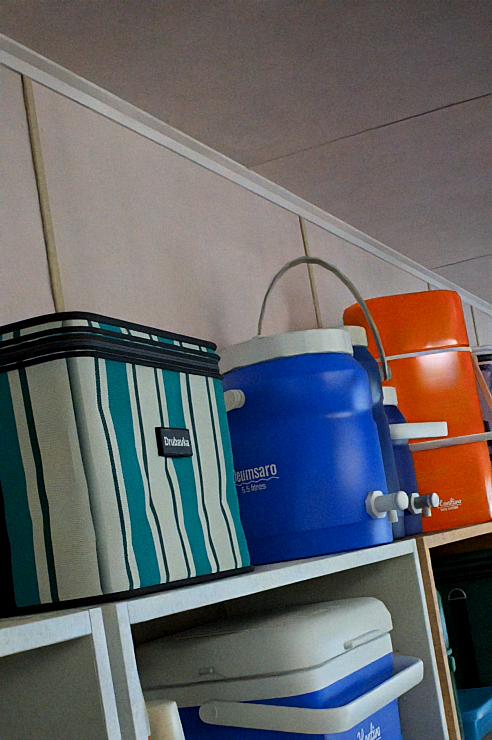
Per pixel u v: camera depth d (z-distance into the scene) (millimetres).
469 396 2178
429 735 1564
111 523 946
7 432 964
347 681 1353
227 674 1286
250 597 1675
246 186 2080
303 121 1860
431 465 2146
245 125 1837
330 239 2484
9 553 960
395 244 2792
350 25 1527
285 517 1456
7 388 963
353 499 1463
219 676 1286
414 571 1574
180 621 1562
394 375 2153
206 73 1610
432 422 1953
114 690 865
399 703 1581
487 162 2240
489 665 2134
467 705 1861
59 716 841
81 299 1499
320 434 1459
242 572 1158
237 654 1282
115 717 837
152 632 1489
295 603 1646
